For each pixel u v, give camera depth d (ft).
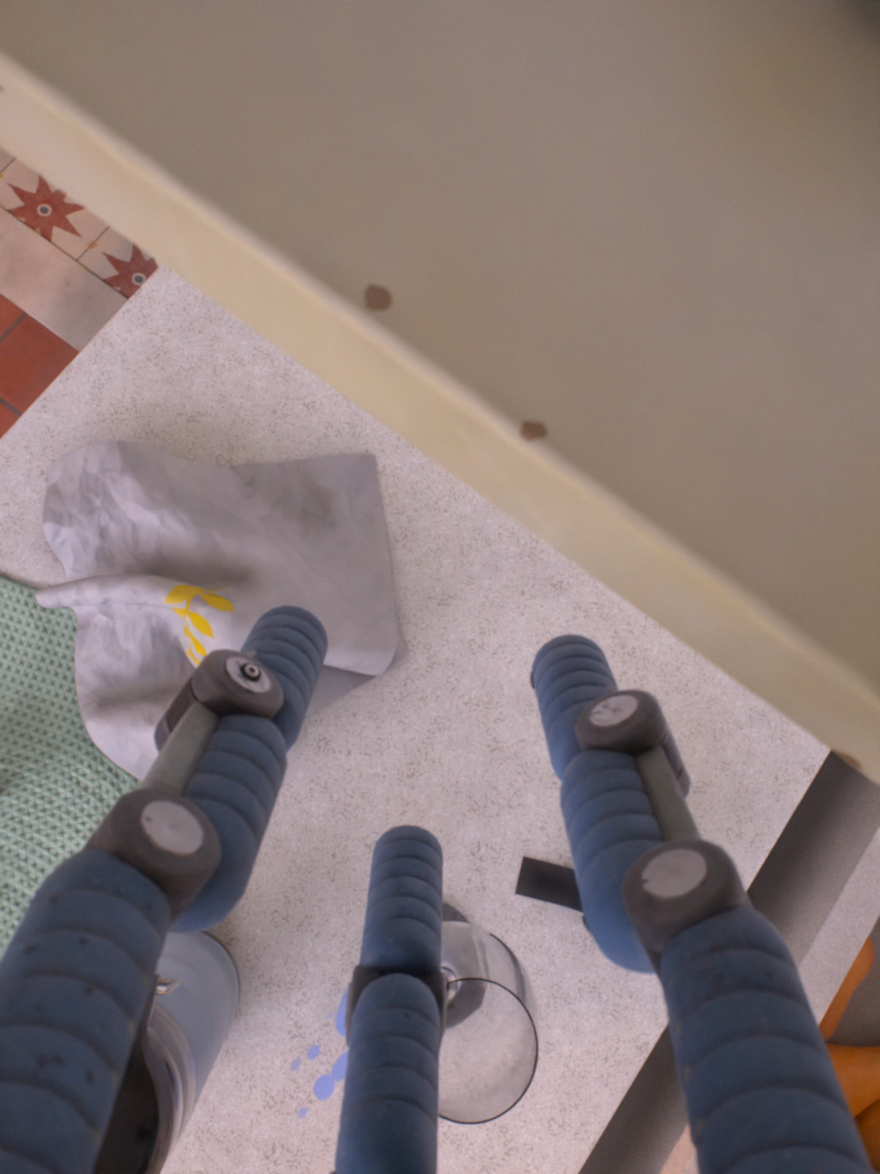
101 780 2.019
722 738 2.191
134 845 0.365
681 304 0.300
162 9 0.301
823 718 0.316
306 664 0.577
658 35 0.320
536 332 0.293
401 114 0.303
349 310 0.288
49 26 0.296
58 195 5.264
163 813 0.386
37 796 2.001
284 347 0.340
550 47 0.314
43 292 5.127
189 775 0.439
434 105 0.305
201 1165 1.897
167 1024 1.310
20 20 0.295
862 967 2.877
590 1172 2.317
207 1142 1.906
